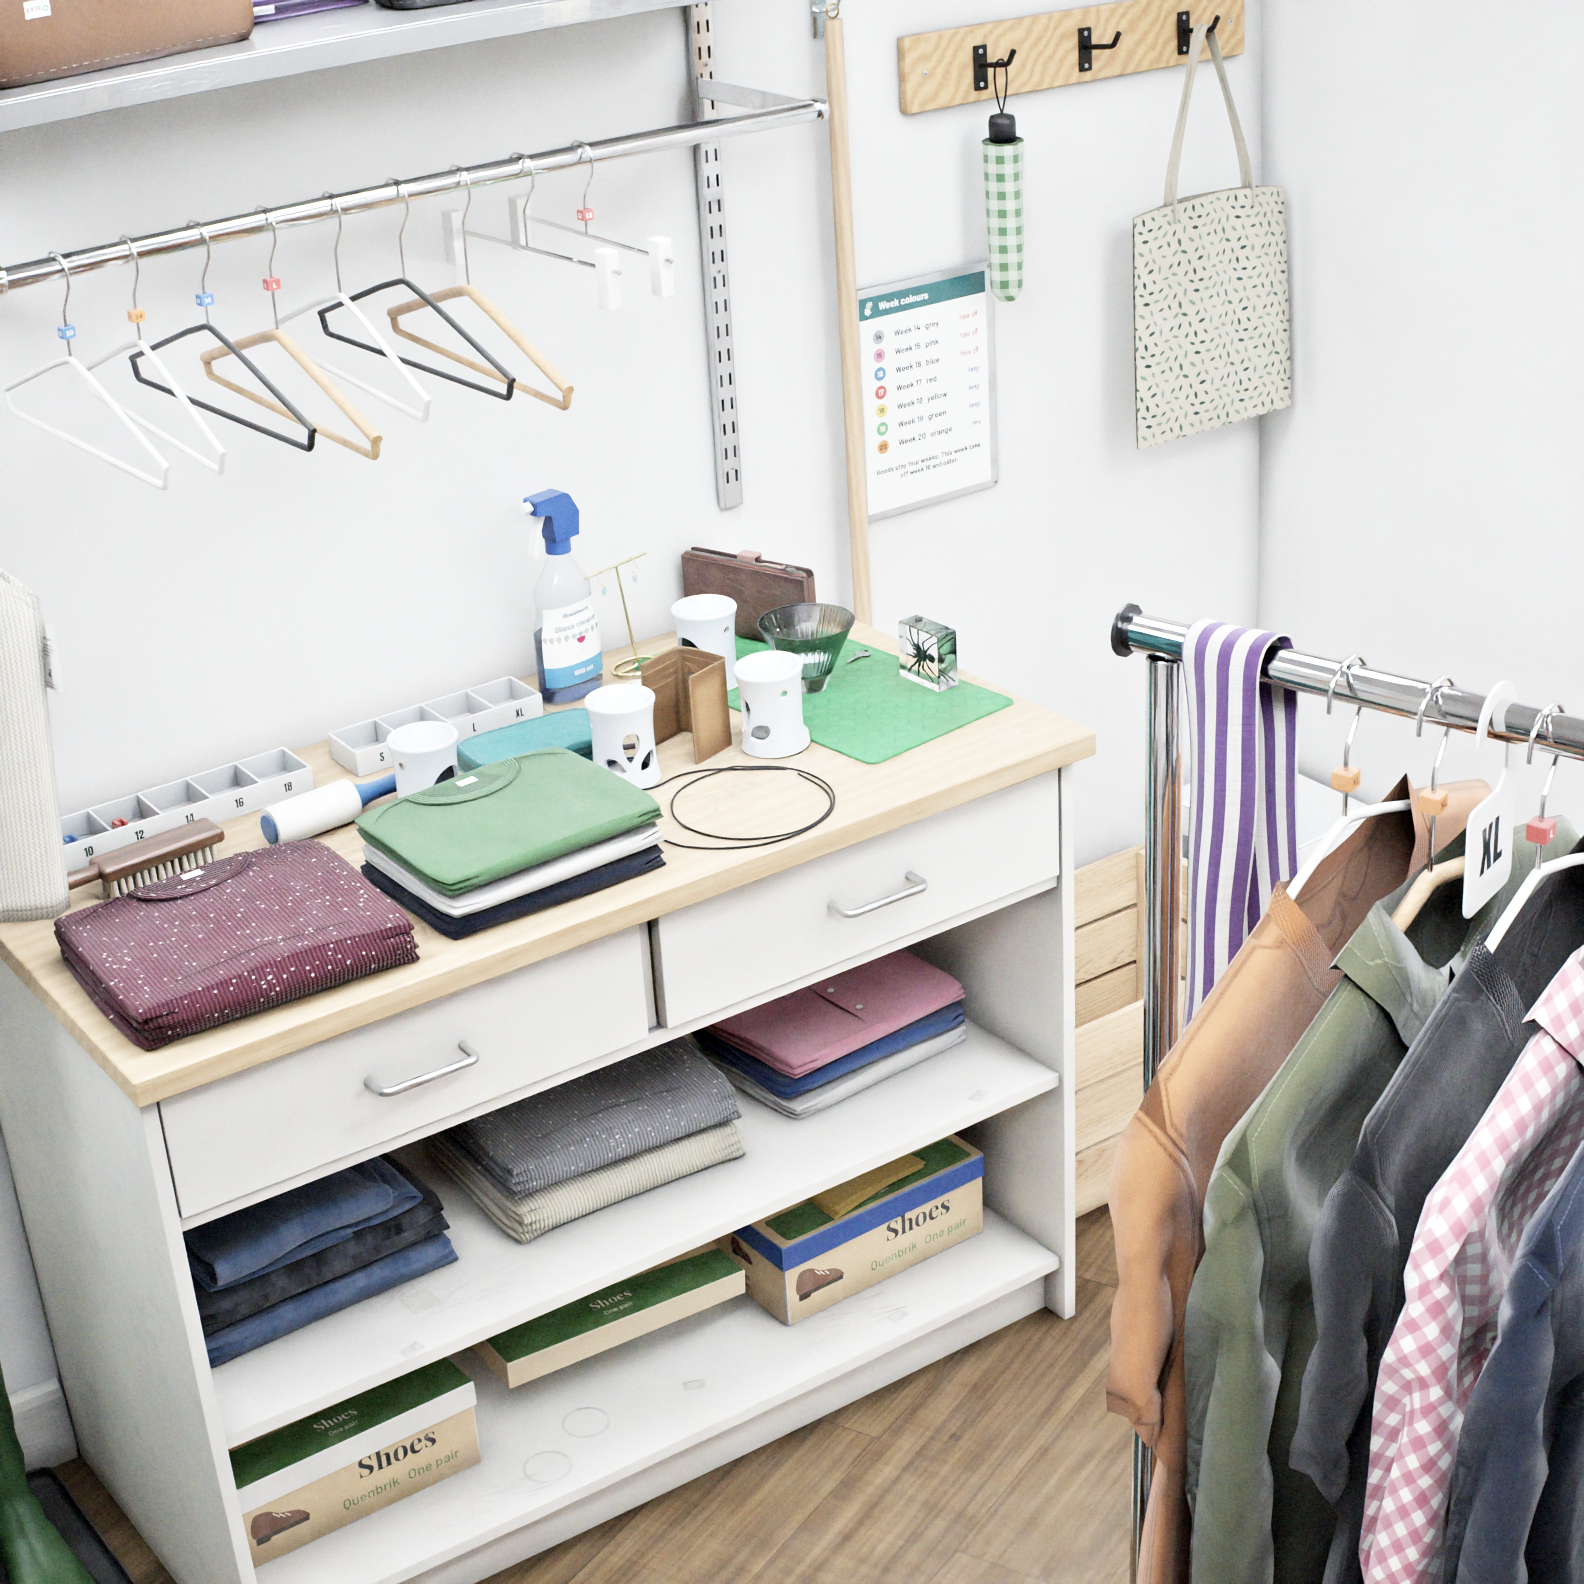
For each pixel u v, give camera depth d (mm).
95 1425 3182
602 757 3017
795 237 3361
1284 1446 1659
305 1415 2807
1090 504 3813
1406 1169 1497
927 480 3609
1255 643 1642
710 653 3095
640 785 3024
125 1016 2559
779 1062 3241
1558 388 3459
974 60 3404
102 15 2491
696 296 3304
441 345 3118
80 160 2781
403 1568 2963
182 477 2979
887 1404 3345
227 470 3009
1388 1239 1481
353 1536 3015
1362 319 3720
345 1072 2683
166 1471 2941
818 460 3502
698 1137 3151
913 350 3521
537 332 3189
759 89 3255
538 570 3304
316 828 2946
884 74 3356
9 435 2839
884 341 3488
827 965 3022
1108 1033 3599
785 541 3514
